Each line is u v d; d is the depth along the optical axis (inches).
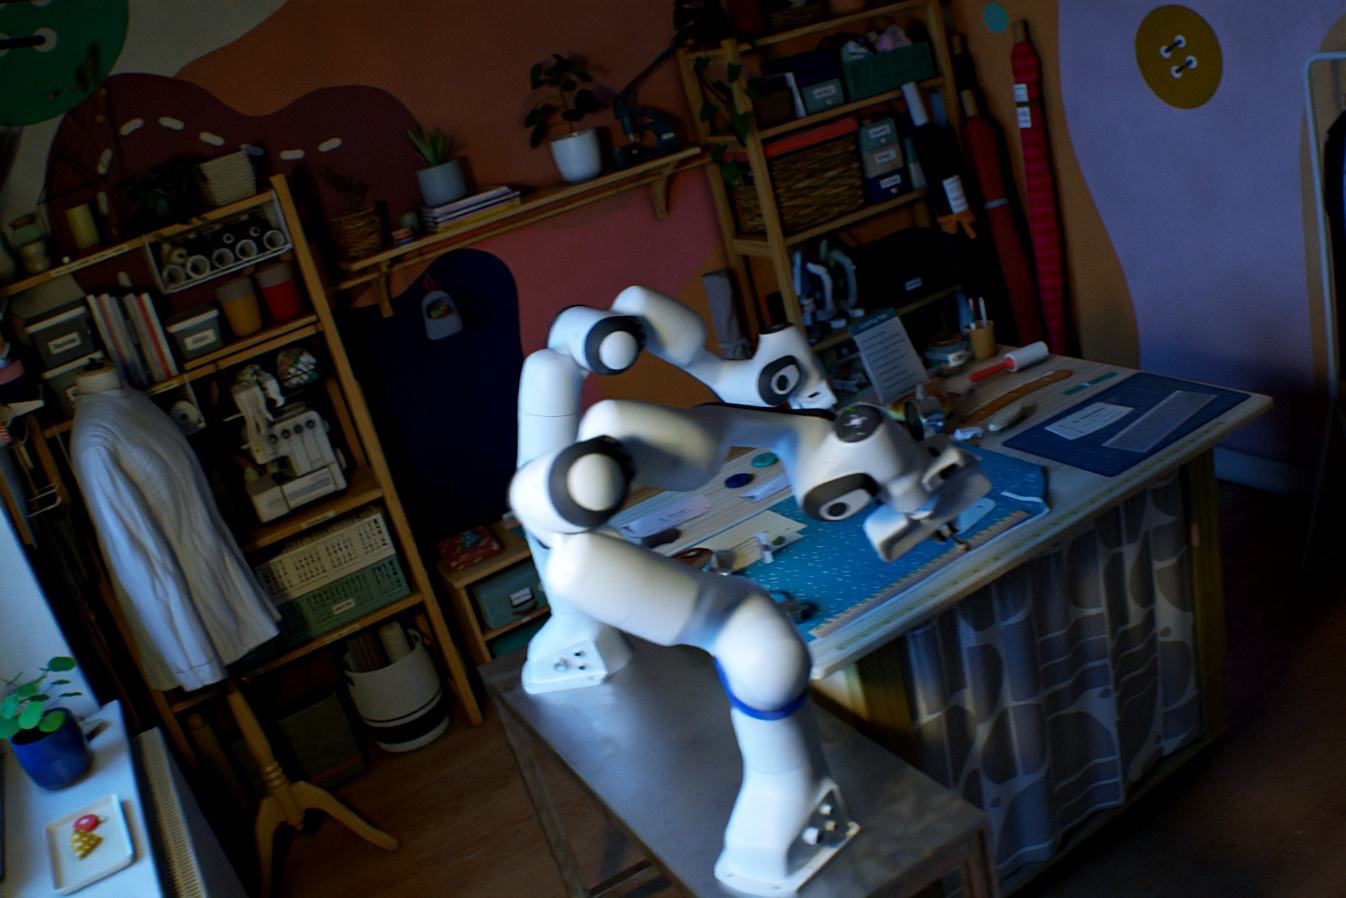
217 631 110.40
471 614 144.54
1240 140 132.74
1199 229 143.83
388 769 142.71
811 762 64.50
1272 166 130.26
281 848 131.85
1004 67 161.55
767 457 108.11
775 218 152.85
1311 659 115.67
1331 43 116.33
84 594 103.05
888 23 168.81
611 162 155.38
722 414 63.95
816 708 78.56
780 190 153.45
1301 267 132.39
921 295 168.38
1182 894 92.64
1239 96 130.18
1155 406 96.72
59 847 79.17
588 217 155.49
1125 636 95.30
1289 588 128.45
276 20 130.91
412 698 143.15
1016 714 90.05
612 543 58.77
